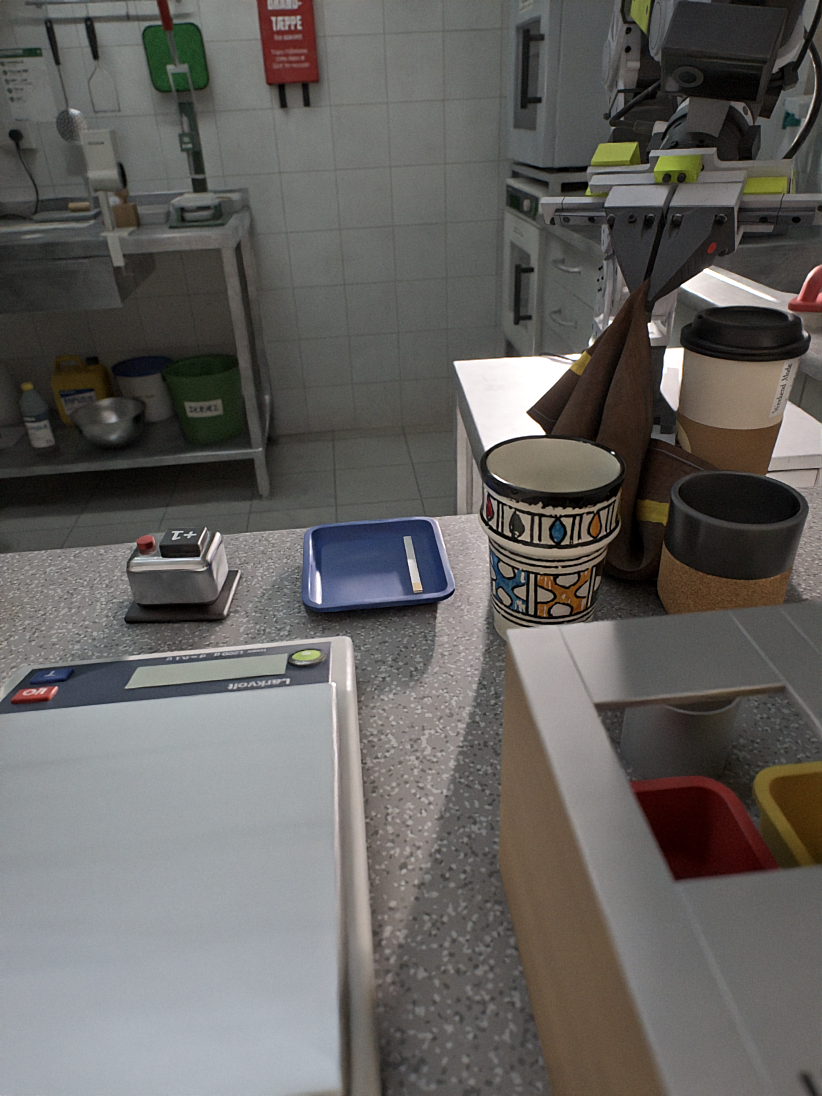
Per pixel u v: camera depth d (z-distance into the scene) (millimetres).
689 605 475
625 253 524
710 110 509
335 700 357
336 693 362
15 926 263
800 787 331
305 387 3104
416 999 296
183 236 2173
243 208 2658
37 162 2606
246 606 534
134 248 2177
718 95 494
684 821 333
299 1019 232
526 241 2449
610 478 452
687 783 325
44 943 257
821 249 1648
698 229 501
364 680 460
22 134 2521
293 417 3165
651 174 530
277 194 2728
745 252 1636
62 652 497
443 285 2948
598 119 2151
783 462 766
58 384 2744
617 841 197
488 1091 267
